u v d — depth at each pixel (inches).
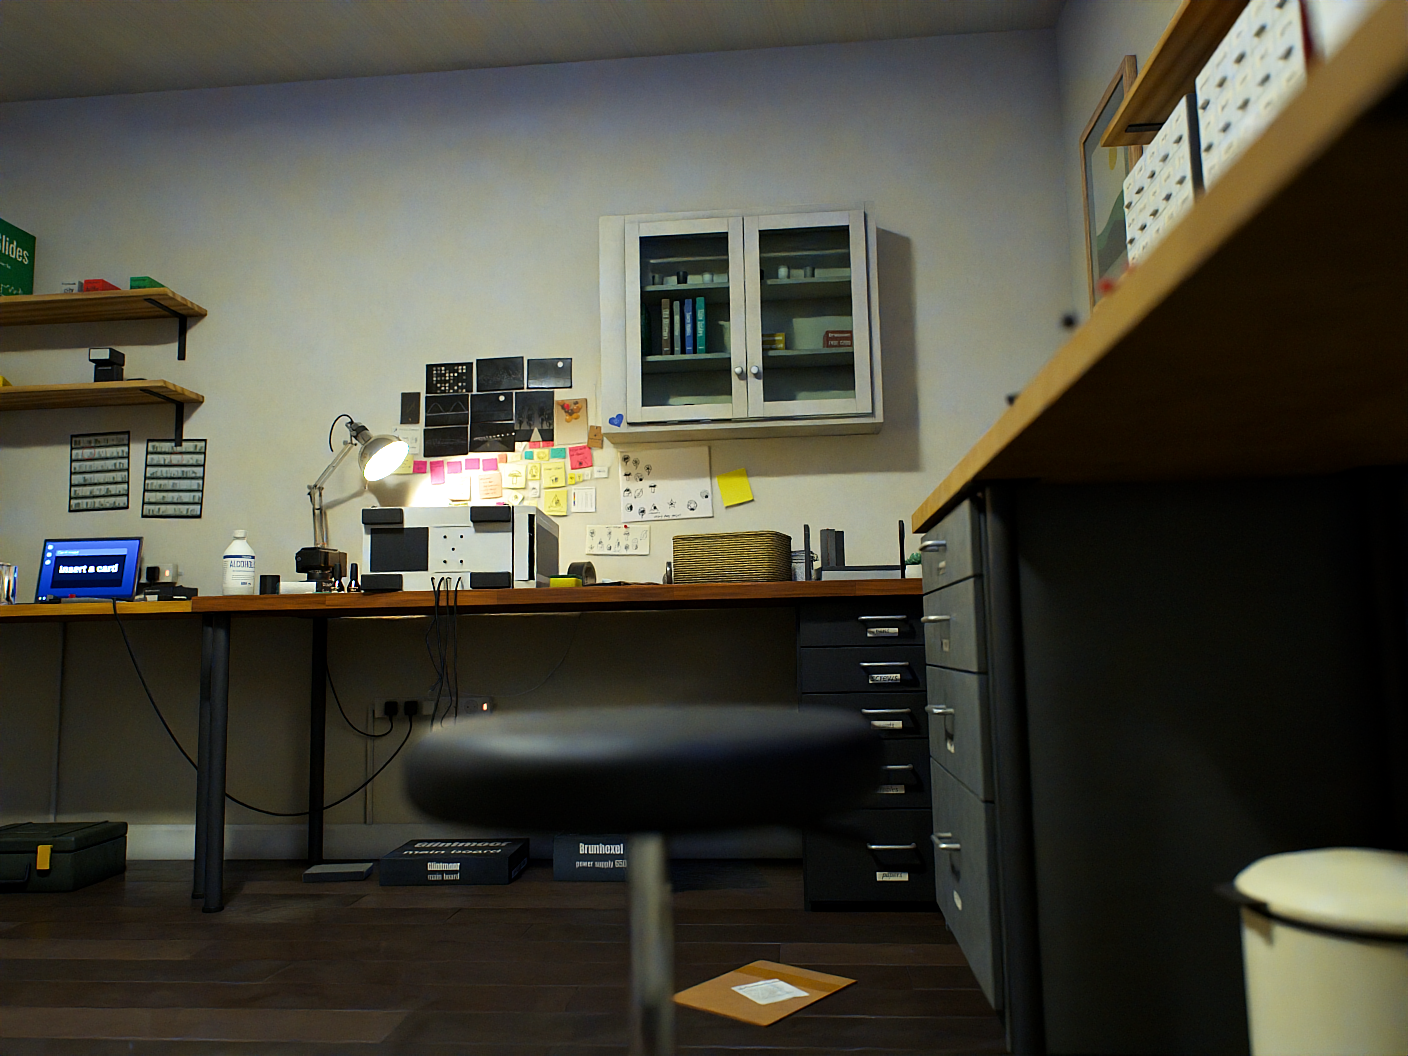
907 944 83.89
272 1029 67.91
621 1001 71.84
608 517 124.89
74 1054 64.33
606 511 125.00
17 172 137.34
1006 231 124.21
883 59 127.97
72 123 137.38
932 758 79.68
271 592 110.78
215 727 100.72
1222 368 33.30
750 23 124.32
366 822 123.04
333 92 134.37
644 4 120.21
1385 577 54.30
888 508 121.91
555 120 131.10
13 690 129.50
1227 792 55.84
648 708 33.81
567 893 103.57
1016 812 54.70
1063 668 57.33
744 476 123.83
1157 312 27.37
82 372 133.34
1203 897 55.38
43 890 108.51
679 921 92.24
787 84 128.77
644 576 123.71
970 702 60.55
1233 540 57.23
